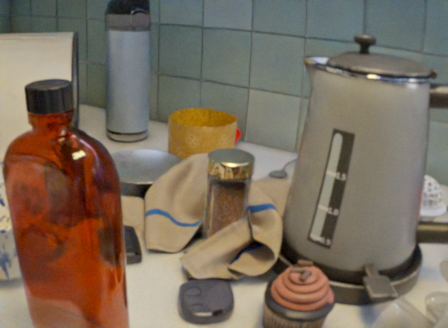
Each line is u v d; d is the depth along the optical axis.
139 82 0.799
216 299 0.370
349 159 0.355
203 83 0.862
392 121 0.334
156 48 0.923
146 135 0.837
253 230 0.434
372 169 0.344
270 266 0.396
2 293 0.397
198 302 0.367
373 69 0.340
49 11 1.121
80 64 1.078
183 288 0.389
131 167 0.640
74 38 0.830
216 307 0.358
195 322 0.351
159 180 0.548
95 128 0.907
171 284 0.414
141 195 0.606
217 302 0.366
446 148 0.565
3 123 0.714
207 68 0.849
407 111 0.331
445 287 0.358
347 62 0.362
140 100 0.807
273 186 0.525
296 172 0.426
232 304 0.362
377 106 0.338
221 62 0.827
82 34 1.058
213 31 0.827
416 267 0.362
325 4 0.672
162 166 0.635
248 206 0.473
